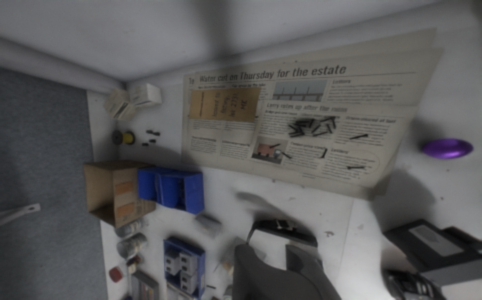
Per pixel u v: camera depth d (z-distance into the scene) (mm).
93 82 453
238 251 164
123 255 562
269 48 304
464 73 199
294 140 299
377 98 238
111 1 220
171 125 456
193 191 386
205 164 412
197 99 394
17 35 303
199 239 464
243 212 380
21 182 407
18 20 263
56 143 457
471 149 181
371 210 263
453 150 186
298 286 108
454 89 205
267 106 313
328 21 241
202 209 426
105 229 605
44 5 231
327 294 101
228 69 345
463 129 206
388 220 254
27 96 399
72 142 489
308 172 294
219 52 335
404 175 238
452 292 230
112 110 484
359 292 287
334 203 287
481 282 216
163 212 528
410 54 216
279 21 244
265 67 308
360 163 256
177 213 495
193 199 387
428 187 228
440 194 223
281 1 210
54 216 472
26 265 432
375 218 261
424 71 212
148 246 599
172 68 417
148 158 527
